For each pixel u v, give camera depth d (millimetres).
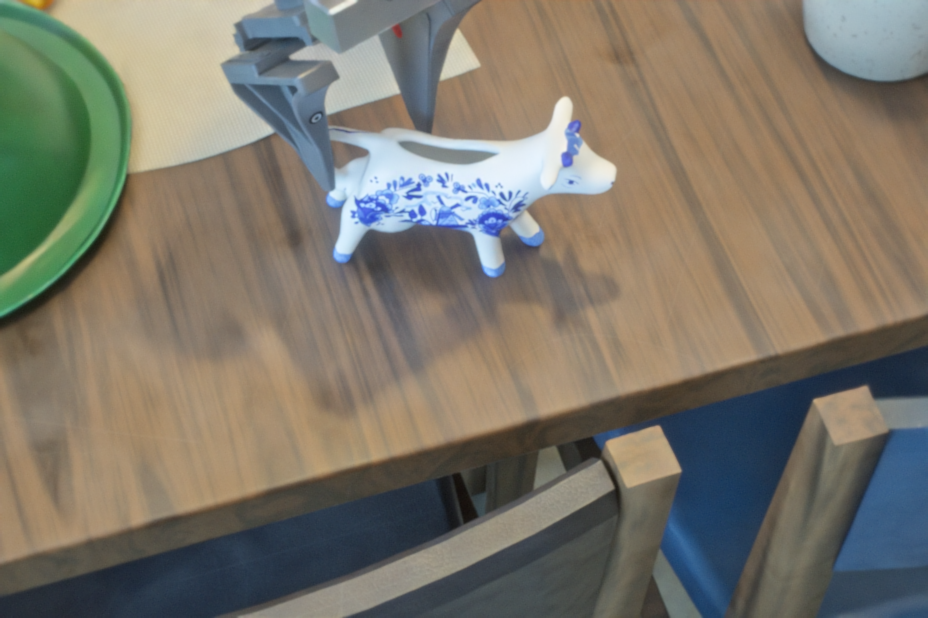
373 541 1447
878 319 1190
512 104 1284
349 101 1285
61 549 1111
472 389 1164
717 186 1246
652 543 1068
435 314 1194
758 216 1233
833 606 1416
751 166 1255
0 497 1126
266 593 1425
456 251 1219
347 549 1444
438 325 1189
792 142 1265
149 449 1143
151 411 1157
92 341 1184
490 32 1318
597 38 1315
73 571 1128
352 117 1279
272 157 1261
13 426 1152
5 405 1160
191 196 1244
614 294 1201
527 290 1203
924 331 1204
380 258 1217
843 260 1214
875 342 1197
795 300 1198
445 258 1217
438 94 1289
